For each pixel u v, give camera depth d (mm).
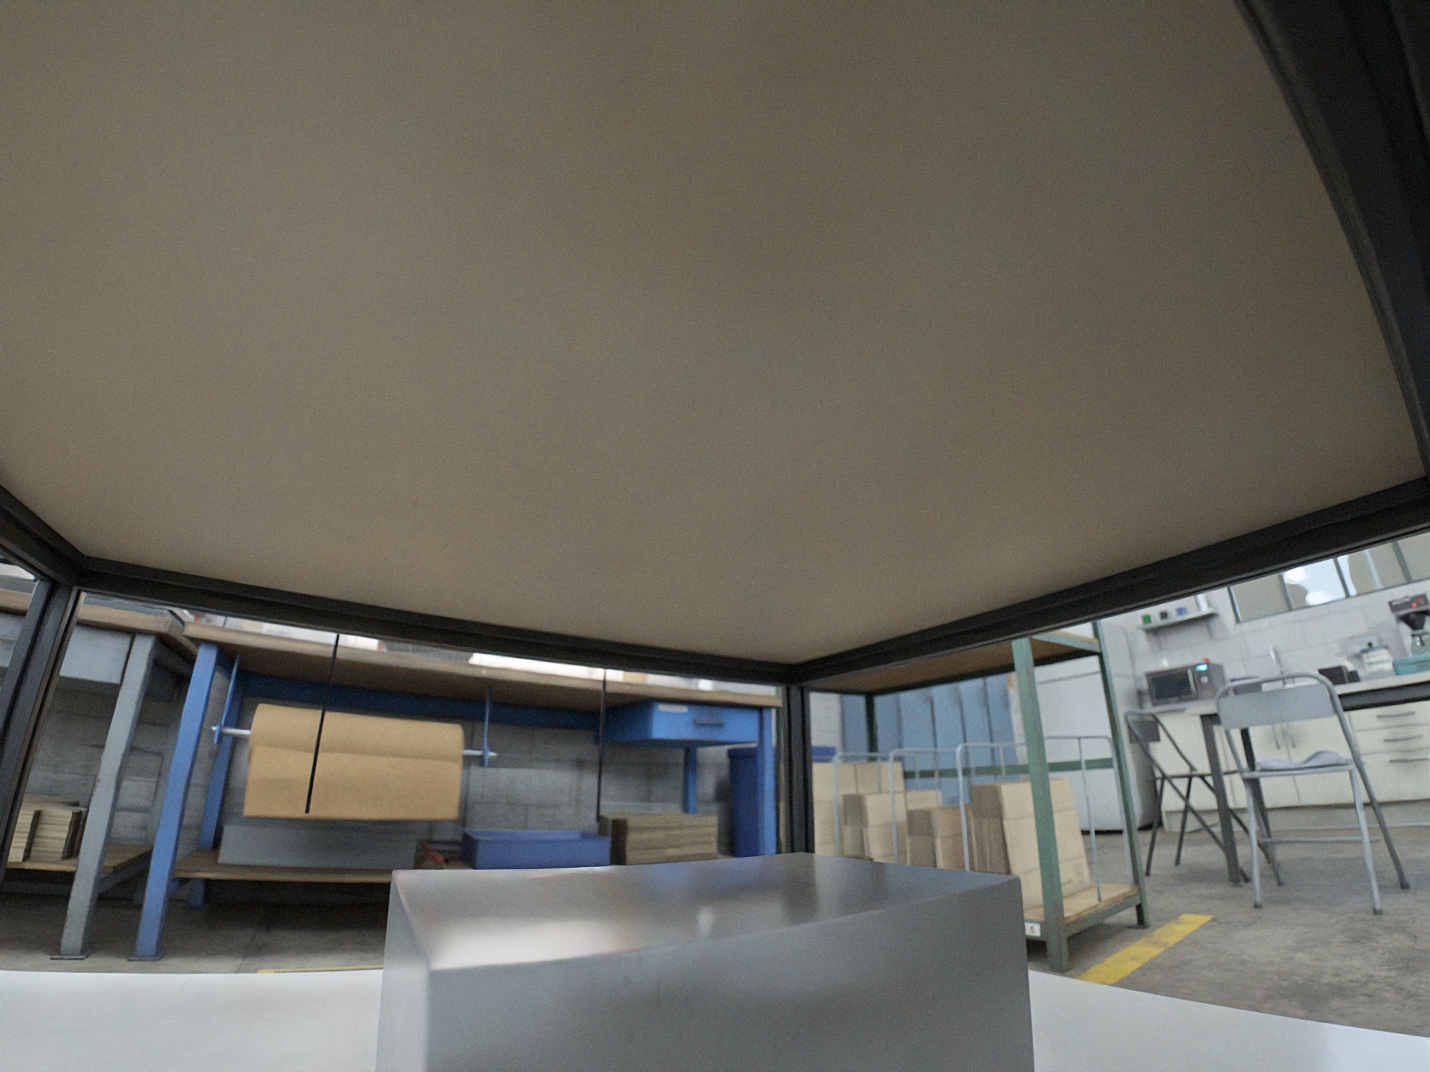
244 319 330
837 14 191
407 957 255
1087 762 1962
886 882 396
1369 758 2882
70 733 1675
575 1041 214
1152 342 349
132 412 414
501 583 826
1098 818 4022
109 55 181
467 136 235
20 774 634
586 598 890
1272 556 615
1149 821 4076
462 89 215
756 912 317
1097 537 661
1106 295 315
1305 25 139
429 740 1747
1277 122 209
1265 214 252
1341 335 325
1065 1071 491
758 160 250
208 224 263
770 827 2302
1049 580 811
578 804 2620
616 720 2477
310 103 213
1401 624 3033
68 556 689
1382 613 3311
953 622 1018
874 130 235
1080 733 4303
